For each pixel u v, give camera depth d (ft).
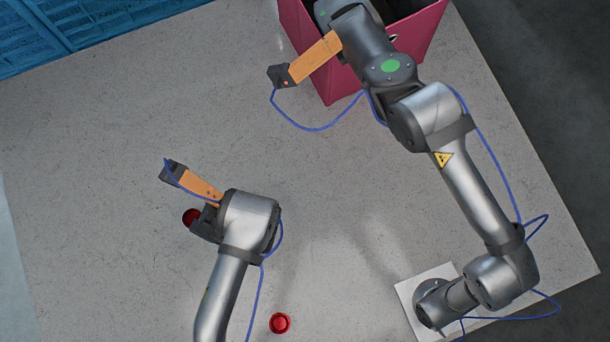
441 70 3.931
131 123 3.871
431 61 3.954
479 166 3.713
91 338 3.443
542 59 6.534
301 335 3.419
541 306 5.693
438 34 4.018
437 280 3.442
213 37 4.057
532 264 1.898
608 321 5.627
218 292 1.898
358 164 3.739
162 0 4.773
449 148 1.843
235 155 3.780
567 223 3.583
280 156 3.770
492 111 3.829
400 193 3.672
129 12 4.751
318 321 3.442
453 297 2.636
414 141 1.838
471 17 6.726
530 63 6.522
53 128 3.876
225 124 3.850
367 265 3.537
